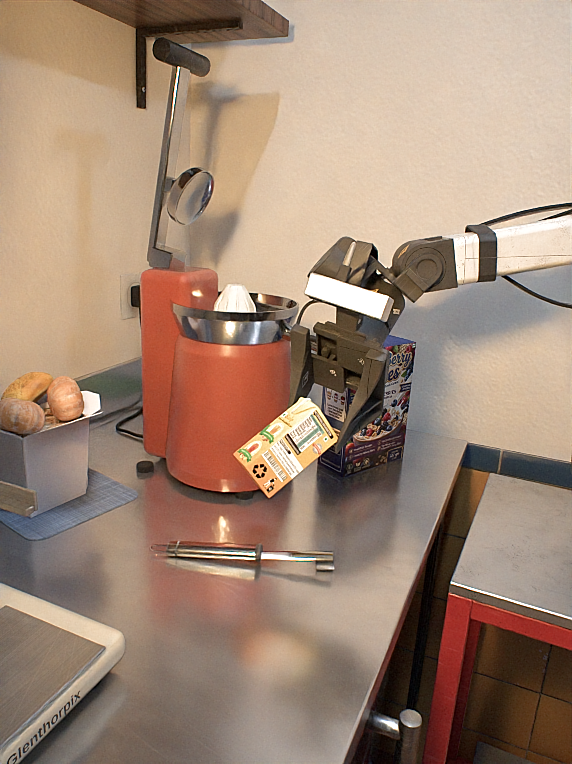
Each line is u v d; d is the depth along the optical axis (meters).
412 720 0.561
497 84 0.951
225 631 0.568
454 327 1.072
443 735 0.796
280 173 1.135
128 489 0.832
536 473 1.070
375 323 0.688
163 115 1.102
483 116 0.970
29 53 0.810
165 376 0.864
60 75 0.866
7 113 0.794
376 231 1.087
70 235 0.936
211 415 0.798
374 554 0.708
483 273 0.692
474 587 0.730
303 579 0.654
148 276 0.836
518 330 1.029
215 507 0.798
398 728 0.566
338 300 0.611
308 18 1.044
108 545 0.698
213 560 0.680
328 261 0.691
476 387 1.082
